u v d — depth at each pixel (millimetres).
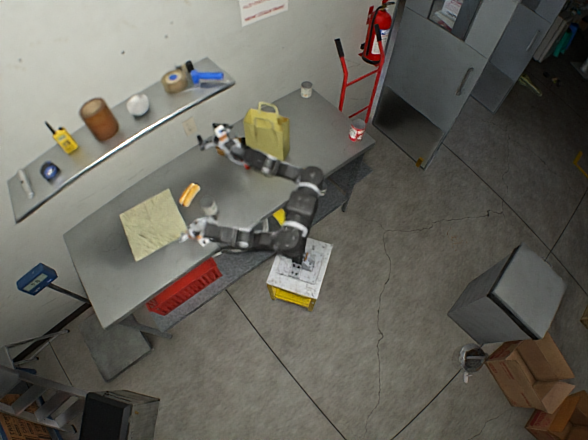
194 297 2089
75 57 957
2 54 742
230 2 1214
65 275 1805
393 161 2875
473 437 1905
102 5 877
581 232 2618
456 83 1962
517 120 3214
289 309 2309
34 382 1399
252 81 1708
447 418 1975
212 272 2161
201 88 1280
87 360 2086
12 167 1070
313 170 1351
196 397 2029
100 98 1073
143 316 2252
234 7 1248
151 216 1600
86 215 1599
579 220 2676
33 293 1567
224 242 1320
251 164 1412
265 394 2056
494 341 1974
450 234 2579
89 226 1571
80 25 878
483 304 1798
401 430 1951
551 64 3853
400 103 2536
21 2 667
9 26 694
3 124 918
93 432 1484
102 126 1097
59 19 806
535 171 2907
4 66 776
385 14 1727
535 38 2209
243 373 2112
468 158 2928
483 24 1517
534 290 1619
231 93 1679
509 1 1293
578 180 2894
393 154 2910
